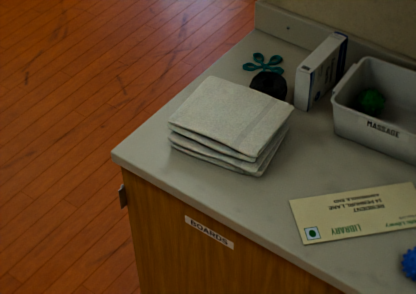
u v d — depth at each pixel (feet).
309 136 4.705
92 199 8.125
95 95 9.441
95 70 9.824
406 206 4.232
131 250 7.590
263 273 4.453
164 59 9.955
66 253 7.585
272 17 5.405
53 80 9.696
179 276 5.223
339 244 4.063
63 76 9.751
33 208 8.053
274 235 4.124
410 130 4.704
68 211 8.007
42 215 7.975
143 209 4.955
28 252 7.608
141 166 4.553
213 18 10.639
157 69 9.798
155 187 4.667
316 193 4.345
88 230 7.802
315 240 4.071
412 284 3.853
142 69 9.808
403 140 4.365
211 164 4.548
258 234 4.139
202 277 5.003
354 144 4.639
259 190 4.377
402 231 4.115
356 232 4.103
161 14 10.756
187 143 4.545
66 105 9.313
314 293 4.222
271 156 4.510
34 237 7.753
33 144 8.804
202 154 4.549
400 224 4.135
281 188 4.383
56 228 7.835
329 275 3.928
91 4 11.013
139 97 9.384
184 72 9.733
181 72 9.735
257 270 4.477
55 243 7.686
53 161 8.581
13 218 7.955
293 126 4.779
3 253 7.608
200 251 4.797
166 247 5.078
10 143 8.829
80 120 9.095
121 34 10.416
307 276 4.162
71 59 10.021
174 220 4.769
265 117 4.525
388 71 4.787
